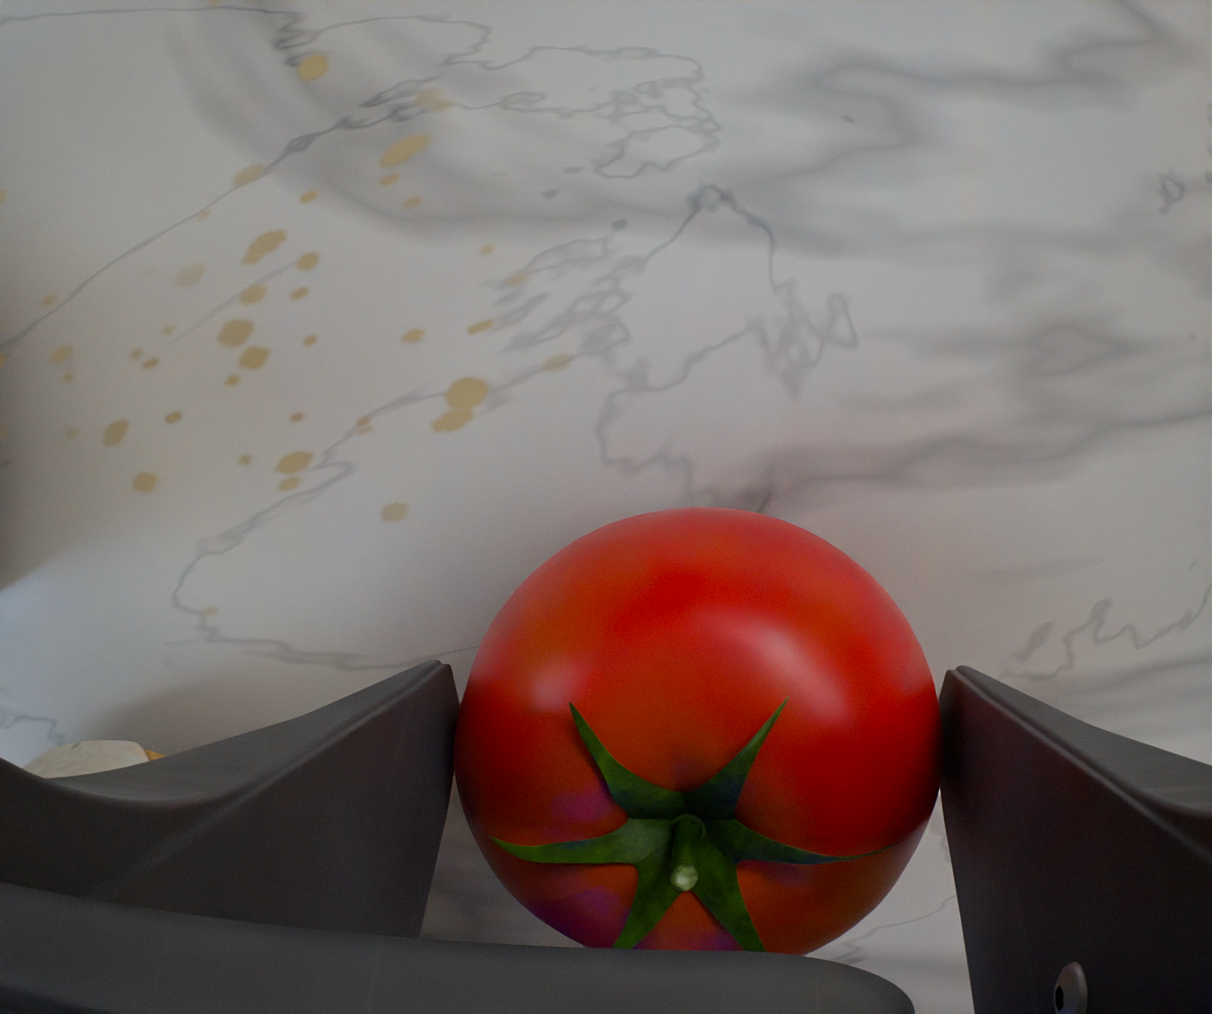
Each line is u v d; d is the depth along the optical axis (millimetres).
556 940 190
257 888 85
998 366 153
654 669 125
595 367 160
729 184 150
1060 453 155
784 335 155
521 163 152
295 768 93
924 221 148
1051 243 147
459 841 186
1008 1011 109
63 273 165
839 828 126
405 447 167
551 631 130
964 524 160
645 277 155
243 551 175
